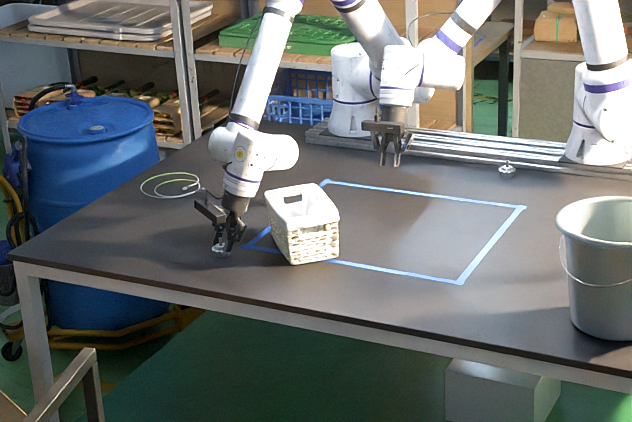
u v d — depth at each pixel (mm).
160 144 5382
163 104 5455
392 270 3224
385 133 3493
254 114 3450
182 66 5166
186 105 5234
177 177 3954
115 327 4647
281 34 3503
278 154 3331
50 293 4663
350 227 3504
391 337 2971
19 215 4441
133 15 5569
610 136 3510
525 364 2825
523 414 3604
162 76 5979
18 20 7058
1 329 4958
